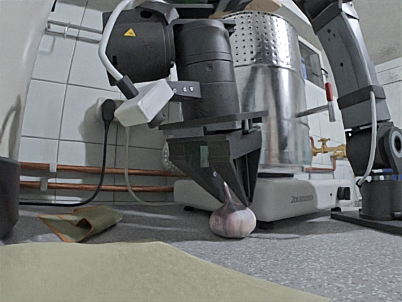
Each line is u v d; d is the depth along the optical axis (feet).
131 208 1.652
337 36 0.902
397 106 6.384
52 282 0.317
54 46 1.647
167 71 0.673
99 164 1.795
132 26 0.587
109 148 1.856
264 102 1.287
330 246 0.645
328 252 0.589
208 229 1.002
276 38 1.362
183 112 0.730
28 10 0.571
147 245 0.645
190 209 1.642
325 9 0.913
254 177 0.812
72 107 1.712
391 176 0.858
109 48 0.560
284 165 1.292
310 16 1.029
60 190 1.598
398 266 0.403
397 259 0.444
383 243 0.592
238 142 0.651
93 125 1.799
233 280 0.407
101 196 1.773
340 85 0.957
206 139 0.651
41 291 0.266
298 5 1.053
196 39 0.635
